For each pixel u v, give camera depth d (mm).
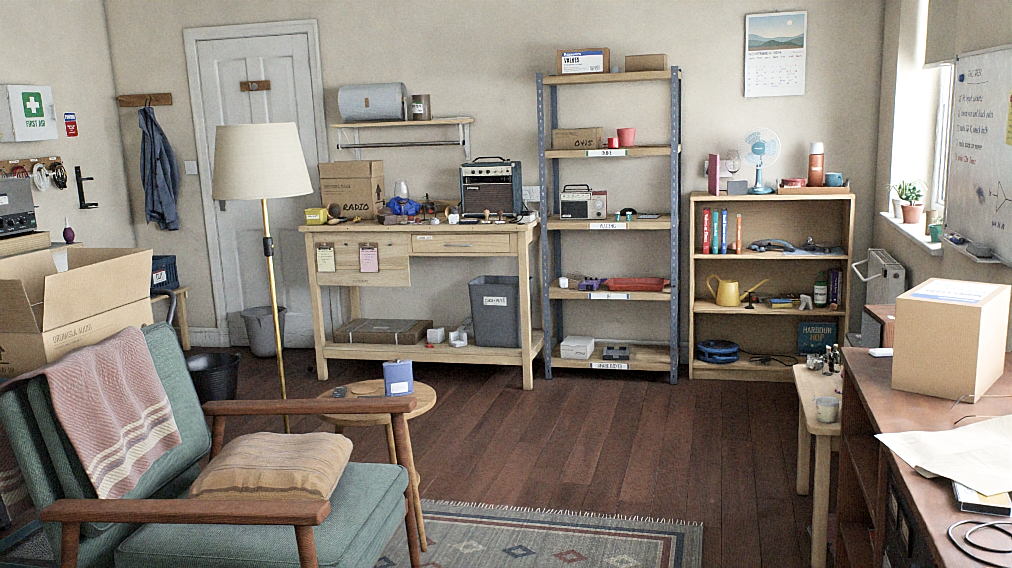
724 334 4718
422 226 4396
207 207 5387
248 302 5483
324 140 5079
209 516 1907
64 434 2076
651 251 4743
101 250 2821
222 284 5492
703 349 4548
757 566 2691
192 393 2585
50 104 4713
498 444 3762
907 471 1384
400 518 2535
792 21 4293
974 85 2631
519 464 3540
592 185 4746
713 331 4730
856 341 3307
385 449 3758
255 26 5033
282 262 5364
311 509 1879
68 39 4999
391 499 2372
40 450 2094
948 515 1234
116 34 5300
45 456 2104
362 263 4558
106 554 2226
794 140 4426
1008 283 2330
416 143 4745
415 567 2683
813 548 2627
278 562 2023
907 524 1403
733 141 4504
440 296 5127
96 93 5228
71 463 2085
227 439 3954
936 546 1153
